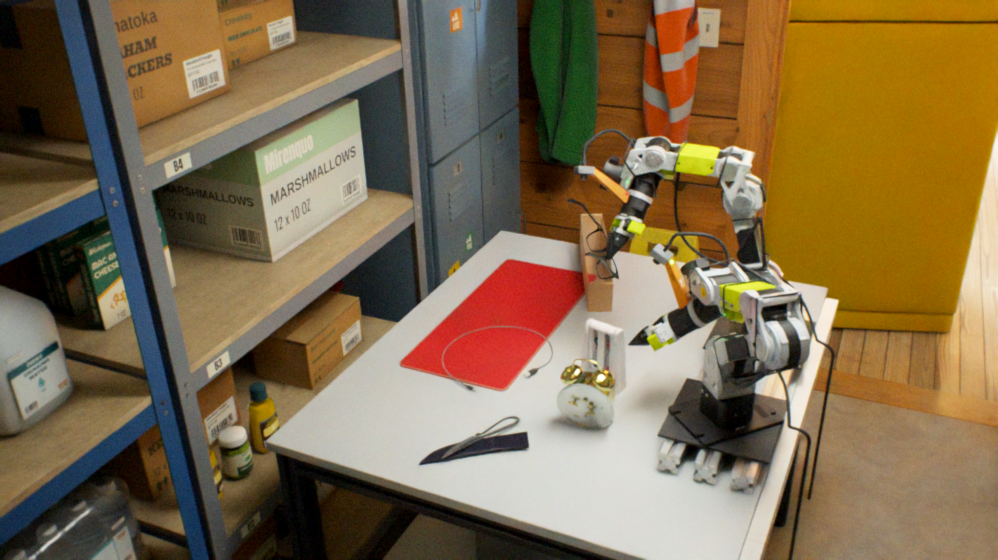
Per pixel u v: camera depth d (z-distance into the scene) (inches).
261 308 72.25
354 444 69.20
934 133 124.09
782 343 56.90
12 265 70.87
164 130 62.44
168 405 63.38
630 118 118.90
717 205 119.26
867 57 120.77
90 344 67.93
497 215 117.78
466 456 67.38
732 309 61.76
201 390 79.02
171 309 62.04
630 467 66.08
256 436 79.88
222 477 78.27
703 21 109.47
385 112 98.04
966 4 116.33
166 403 63.16
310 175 82.34
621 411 72.17
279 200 78.77
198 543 69.02
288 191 79.73
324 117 82.81
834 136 126.01
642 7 111.95
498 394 74.63
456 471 66.12
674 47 104.89
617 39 114.99
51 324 58.88
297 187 80.84
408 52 85.33
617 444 68.48
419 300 98.49
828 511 103.90
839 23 119.41
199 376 66.06
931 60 119.91
